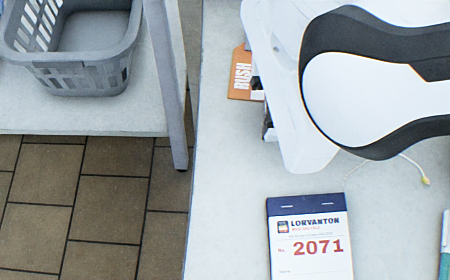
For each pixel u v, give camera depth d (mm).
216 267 535
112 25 1633
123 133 1450
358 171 531
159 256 1445
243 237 542
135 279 1433
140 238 1488
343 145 317
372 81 273
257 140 591
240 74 638
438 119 243
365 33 272
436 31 227
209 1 714
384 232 488
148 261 1447
